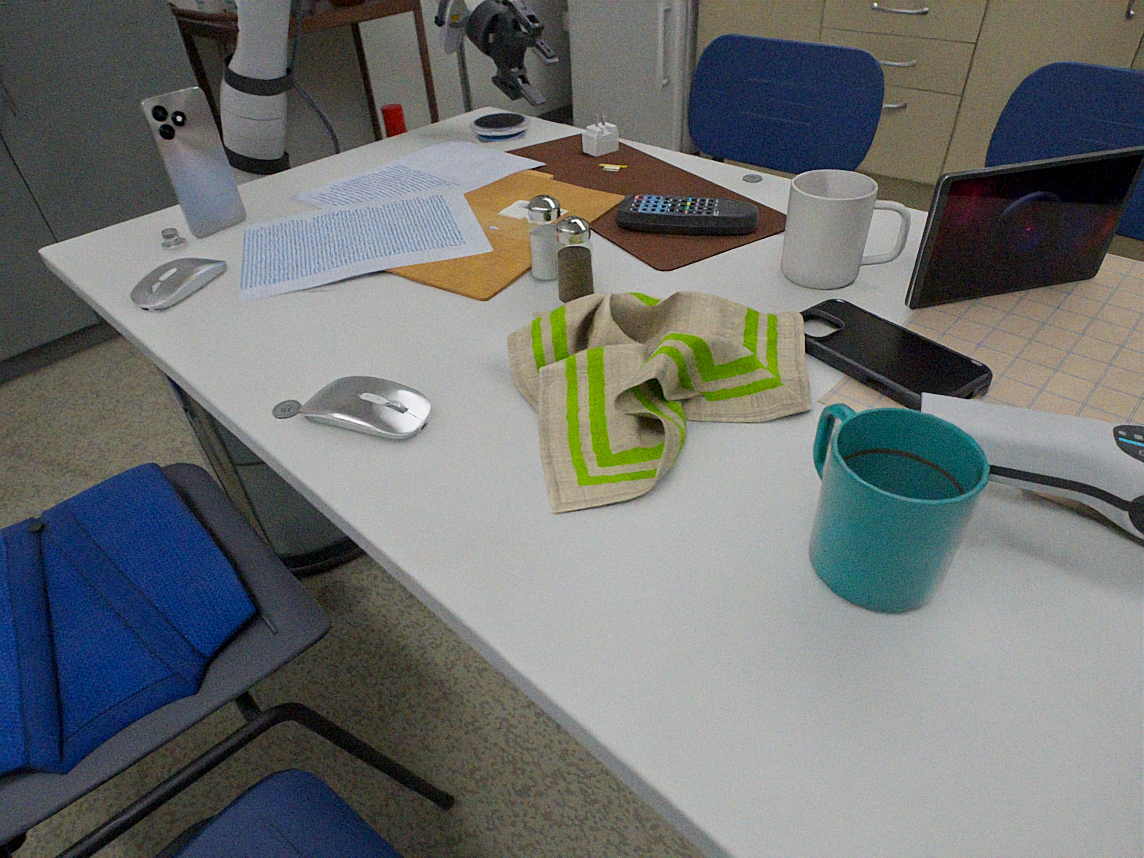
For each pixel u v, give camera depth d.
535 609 0.440
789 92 1.377
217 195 0.898
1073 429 0.453
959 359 0.597
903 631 0.416
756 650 0.411
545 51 1.059
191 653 0.738
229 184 0.905
